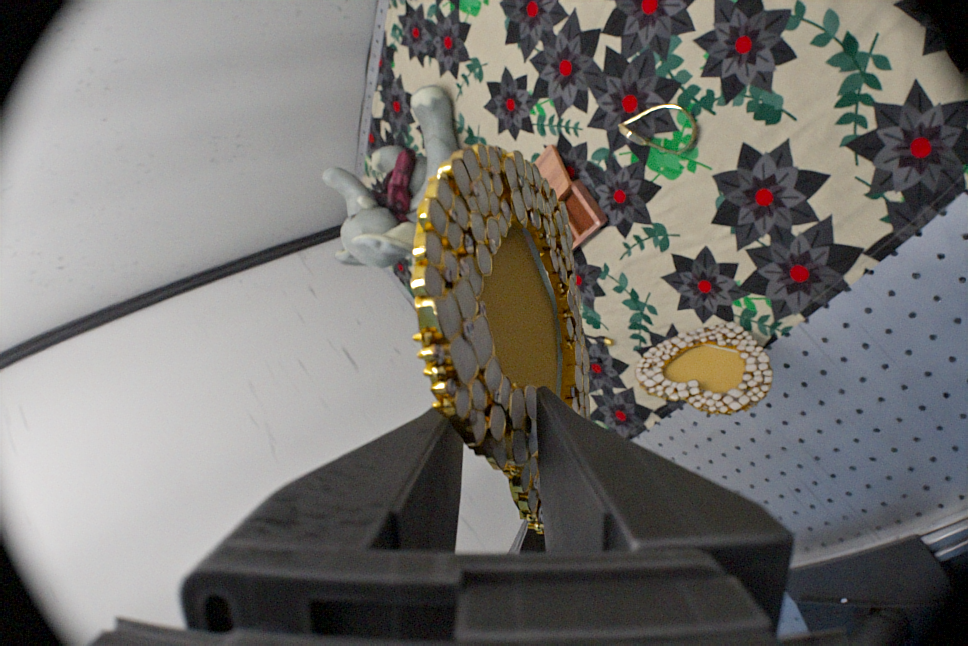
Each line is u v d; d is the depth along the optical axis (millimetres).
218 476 694
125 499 629
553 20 484
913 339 359
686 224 476
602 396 676
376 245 578
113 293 751
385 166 768
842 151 346
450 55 614
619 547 56
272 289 911
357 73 761
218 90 623
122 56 493
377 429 823
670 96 432
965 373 334
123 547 597
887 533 435
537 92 541
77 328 717
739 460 546
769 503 537
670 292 524
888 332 377
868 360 395
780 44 346
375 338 923
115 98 530
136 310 785
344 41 693
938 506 387
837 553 486
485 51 569
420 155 754
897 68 292
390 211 647
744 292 460
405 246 593
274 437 755
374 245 577
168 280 821
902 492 410
